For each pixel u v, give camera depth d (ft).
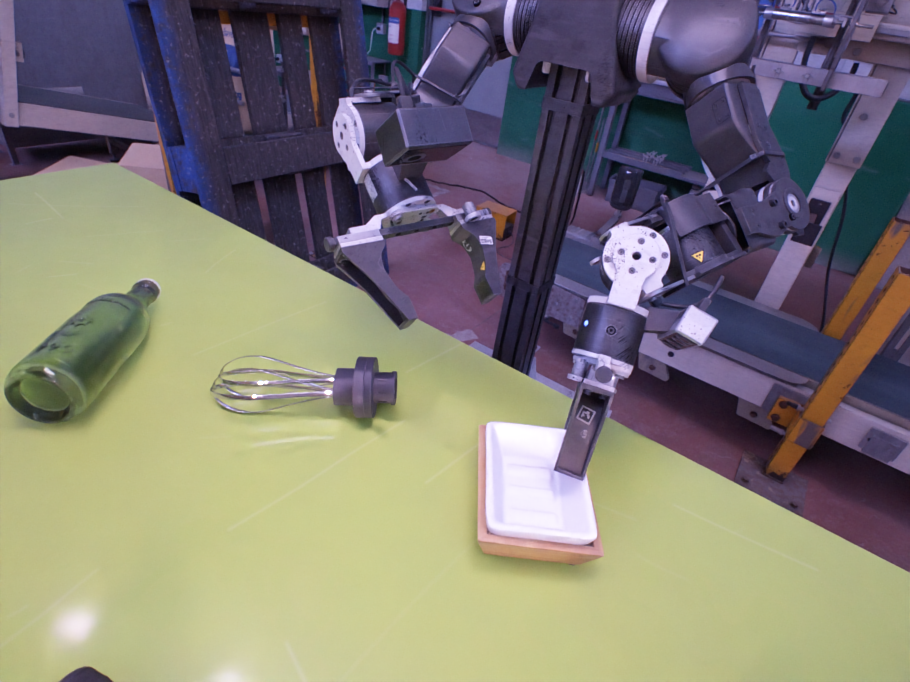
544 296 2.912
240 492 1.419
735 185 1.941
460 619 1.206
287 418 1.673
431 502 1.470
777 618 1.303
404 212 1.497
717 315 6.005
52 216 2.650
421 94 2.317
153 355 1.848
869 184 9.763
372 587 1.244
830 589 1.391
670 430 5.833
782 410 5.214
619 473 1.651
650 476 1.657
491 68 14.562
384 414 1.744
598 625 1.234
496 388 1.932
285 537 1.324
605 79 2.084
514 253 2.779
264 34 5.855
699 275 1.563
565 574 1.334
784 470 5.256
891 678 1.211
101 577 1.183
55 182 3.014
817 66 10.041
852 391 5.025
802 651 1.240
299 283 2.394
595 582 1.326
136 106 10.314
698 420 6.042
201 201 5.296
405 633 1.165
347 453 1.582
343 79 6.889
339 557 1.297
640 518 1.513
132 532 1.283
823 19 4.363
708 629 1.258
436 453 1.627
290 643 1.118
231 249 2.589
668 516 1.532
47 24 9.454
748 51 1.846
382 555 1.316
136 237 2.572
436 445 1.655
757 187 1.969
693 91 1.928
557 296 6.344
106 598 1.147
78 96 9.501
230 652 1.088
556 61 2.170
